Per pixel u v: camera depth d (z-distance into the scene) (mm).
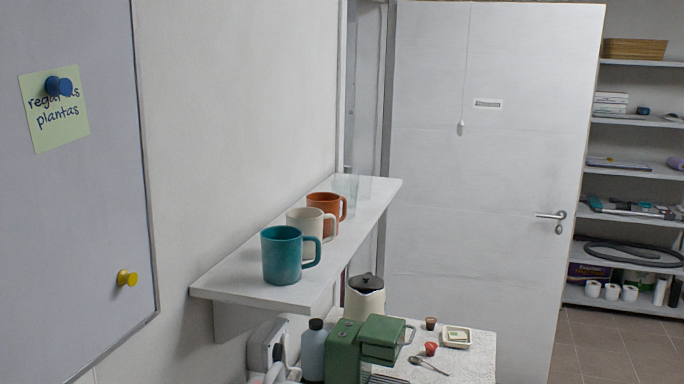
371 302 1628
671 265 3534
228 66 1021
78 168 657
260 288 957
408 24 2559
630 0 3546
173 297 915
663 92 3640
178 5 841
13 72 551
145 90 784
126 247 764
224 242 1080
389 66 2686
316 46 1504
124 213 752
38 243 607
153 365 875
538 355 2847
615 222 3962
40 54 583
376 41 2671
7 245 566
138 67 744
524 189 2628
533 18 2409
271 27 1195
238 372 1210
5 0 533
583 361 3195
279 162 1324
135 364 826
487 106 2565
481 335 1788
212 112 981
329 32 1606
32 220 596
